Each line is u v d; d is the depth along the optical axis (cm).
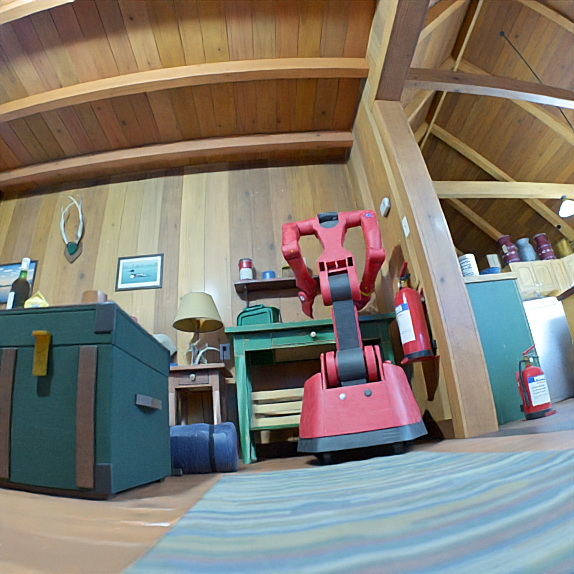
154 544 34.7
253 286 274.3
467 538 27.5
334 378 146.8
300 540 36.7
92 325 82.6
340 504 54.7
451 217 781.3
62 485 66.8
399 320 187.0
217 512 54.8
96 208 314.6
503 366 191.6
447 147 658.3
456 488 50.4
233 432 140.3
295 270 201.7
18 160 287.8
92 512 54.2
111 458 71.0
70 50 204.7
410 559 25.7
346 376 146.1
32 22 176.5
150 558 29.7
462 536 28.5
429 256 183.0
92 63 218.8
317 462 151.7
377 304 280.2
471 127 585.6
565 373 273.4
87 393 75.0
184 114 278.0
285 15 208.1
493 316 204.4
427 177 204.9
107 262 291.8
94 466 68.9
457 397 154.1
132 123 277.7
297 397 232.3
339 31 221.5
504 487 42.3
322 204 317.7
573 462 43.4
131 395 88.8
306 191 323.2
